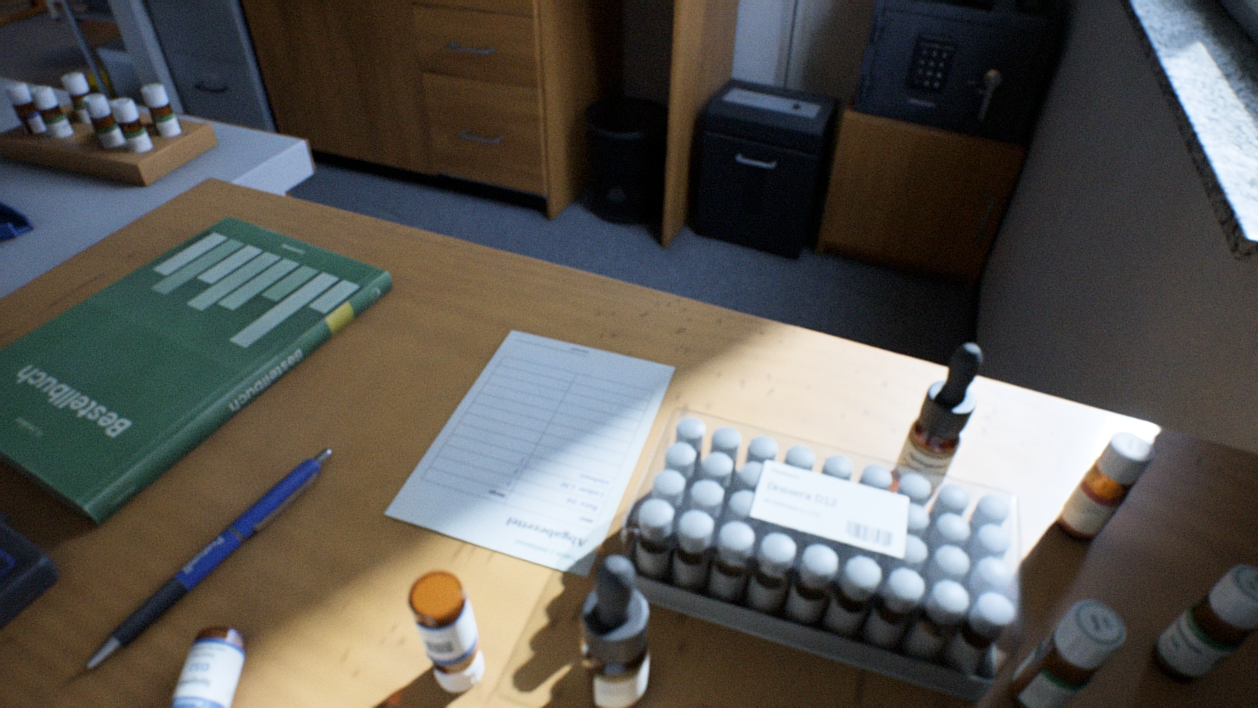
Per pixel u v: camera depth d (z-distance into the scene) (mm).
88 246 561
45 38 3797
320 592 316
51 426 365
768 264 2159
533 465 373
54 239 569
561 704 282
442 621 249
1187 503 358
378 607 312
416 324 458
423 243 529
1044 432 395
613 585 228
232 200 576
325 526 343
